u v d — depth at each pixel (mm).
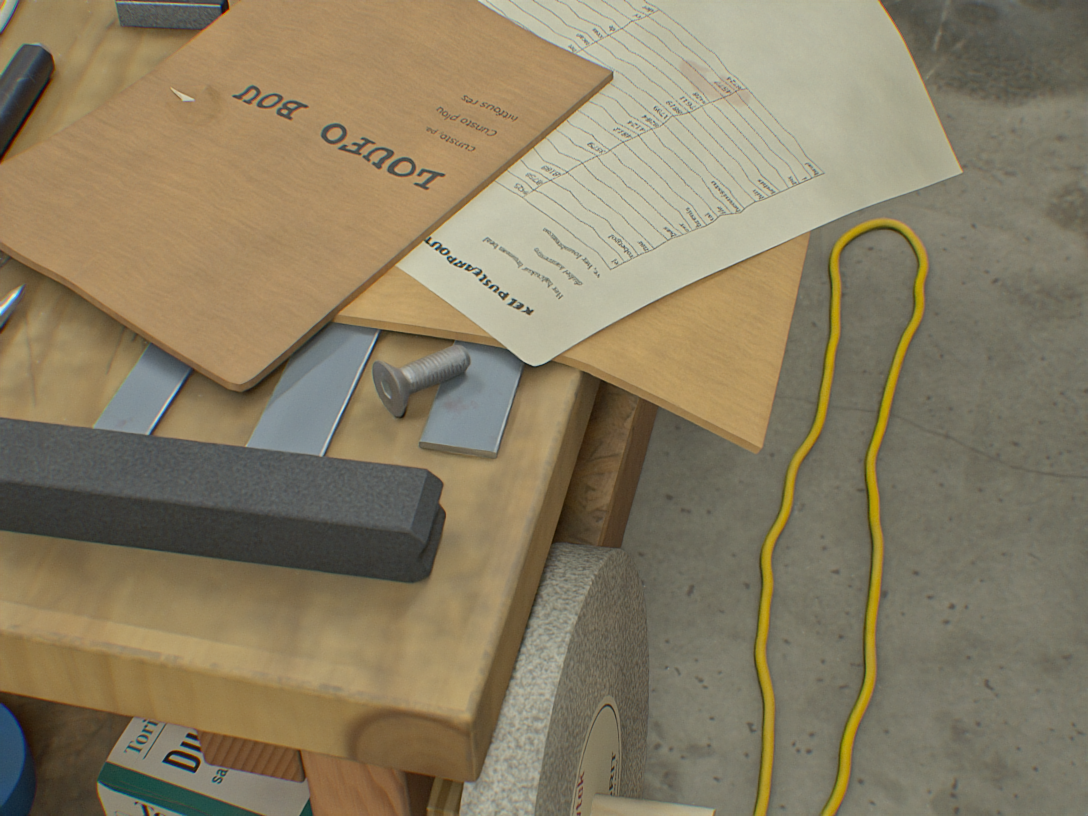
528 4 746
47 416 602
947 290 1816
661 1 753
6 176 665
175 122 691
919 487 1638
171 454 556
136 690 549
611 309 630
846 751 1438
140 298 621
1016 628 1531
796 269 681
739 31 754
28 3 765
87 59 738
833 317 1777
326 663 534
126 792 960
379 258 637
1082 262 1844
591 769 692
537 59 716
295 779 647
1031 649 1516
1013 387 1723
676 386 623
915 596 1554
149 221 646
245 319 617
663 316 639
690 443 1676
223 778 965
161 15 747
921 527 1606
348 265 635
